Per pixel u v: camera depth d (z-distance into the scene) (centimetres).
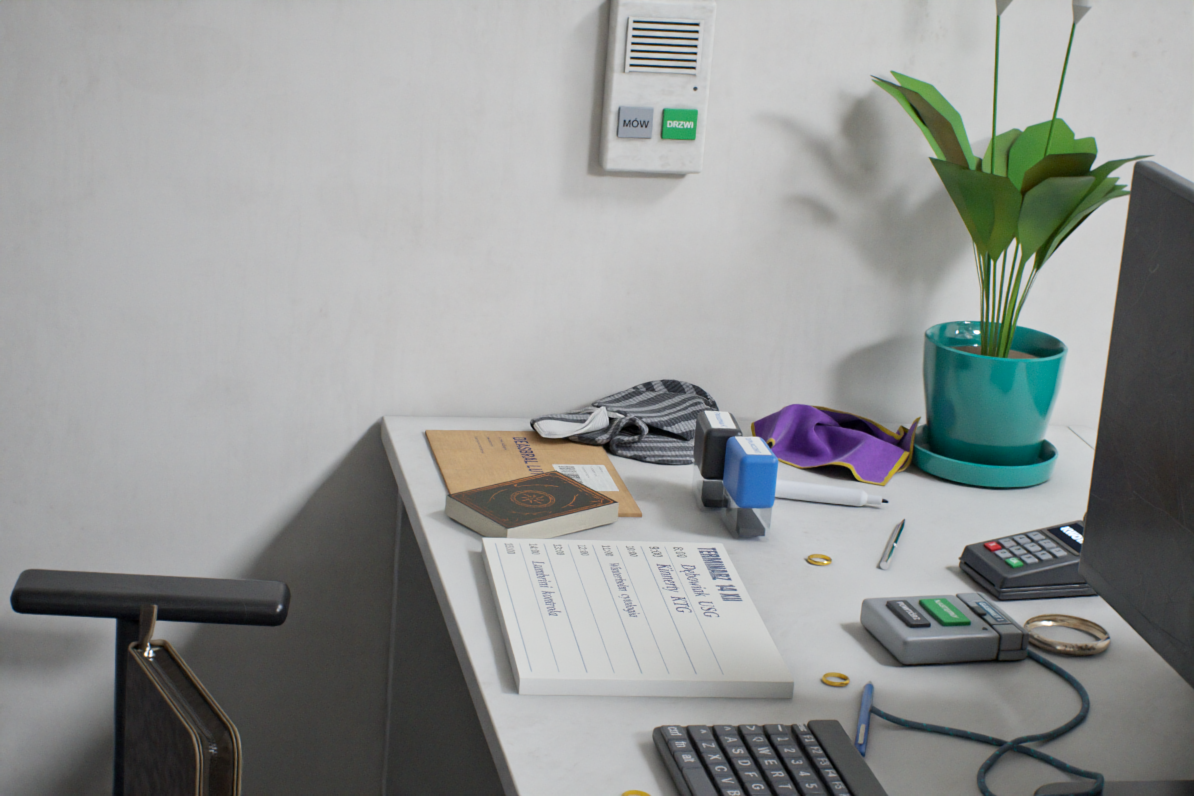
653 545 219.1
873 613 205.3
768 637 200.8
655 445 249.1
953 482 246.7
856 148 254.8
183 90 240.2
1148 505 178.7
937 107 249.3
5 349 244.4
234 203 244.4
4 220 240.6
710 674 192.8
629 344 256.5
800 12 249.4
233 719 260.5
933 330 250.9
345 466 254.6
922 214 258.3
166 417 249.5
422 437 247.5
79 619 254.0
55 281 243.3
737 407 260.8
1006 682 199.4
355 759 264.5
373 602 259.6
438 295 251.1
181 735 186.4
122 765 226.5
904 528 231.3
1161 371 176.8
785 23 249.5
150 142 241.1
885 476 246.0
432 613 258.0
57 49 236.8
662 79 245.7
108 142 240.3
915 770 182.4
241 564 255.6
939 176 240.5
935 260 260.1
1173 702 198.1
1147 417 179.0
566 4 244.7
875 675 198.7
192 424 250.2
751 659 196.2
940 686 197.6
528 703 188.5
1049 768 184.4
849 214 256.8
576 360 255.9
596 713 187.7
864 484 244.0
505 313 253.0
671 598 207.3
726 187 253.4
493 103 246.3
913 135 255.5
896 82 253.5
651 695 191.3
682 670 193.1
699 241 254.6
